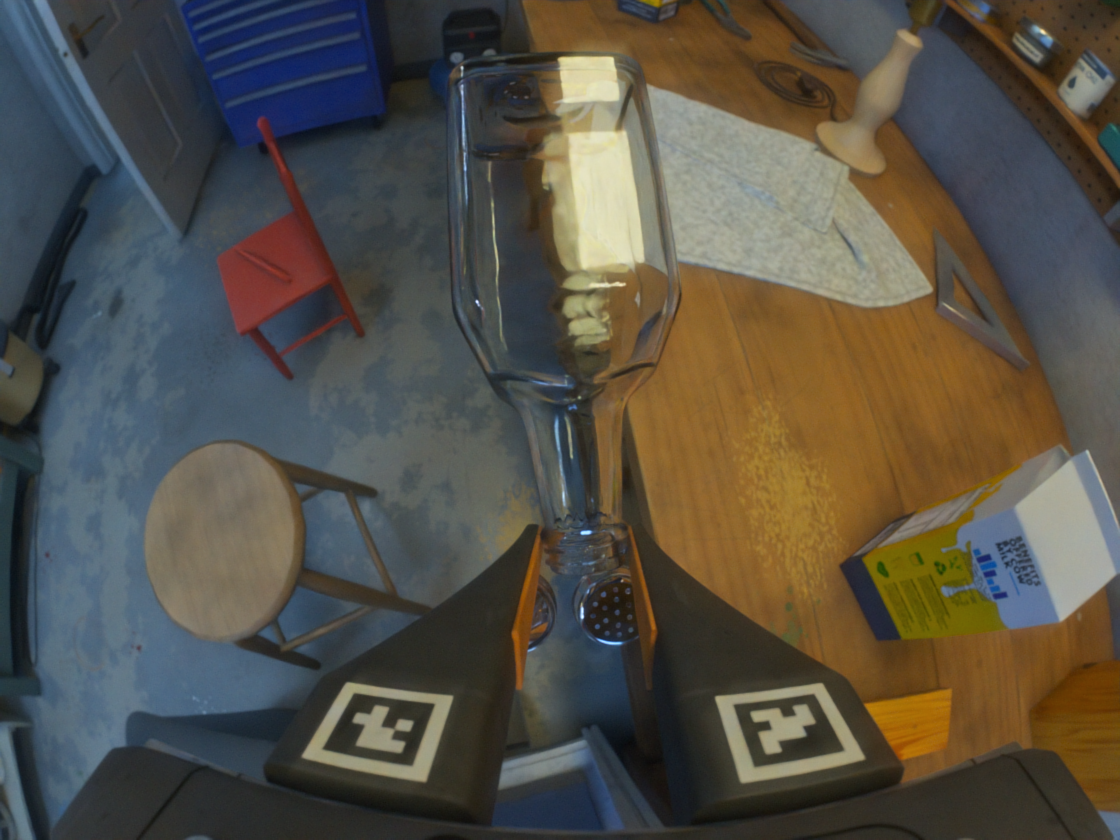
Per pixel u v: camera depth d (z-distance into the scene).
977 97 0.547
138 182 1.285
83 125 1.483
